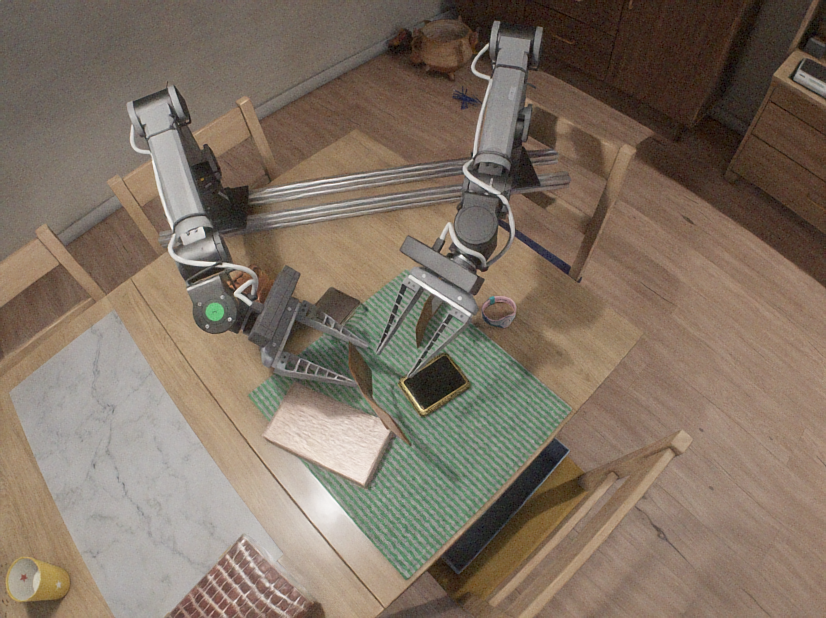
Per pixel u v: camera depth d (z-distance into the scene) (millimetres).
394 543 763
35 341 1099
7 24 1418
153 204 2256
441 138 2387
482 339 949
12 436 879
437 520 780
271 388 915
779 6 1796
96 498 813
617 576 1353
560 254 1984
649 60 2108
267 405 897
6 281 969
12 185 1798
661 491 1476
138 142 2134
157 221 2194
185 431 879
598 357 922
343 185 1159
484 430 856
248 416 892
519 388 893
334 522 788
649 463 708
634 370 1703
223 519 794
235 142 1210
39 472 839
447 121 2456
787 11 1782
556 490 1057
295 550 766
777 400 1602
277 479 830
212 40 2070
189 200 686
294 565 753
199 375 939
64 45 1619
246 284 662
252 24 2156
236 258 1088
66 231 2115
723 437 1550
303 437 834
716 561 1342
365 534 773
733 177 2147
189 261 638
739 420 1576
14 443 871
